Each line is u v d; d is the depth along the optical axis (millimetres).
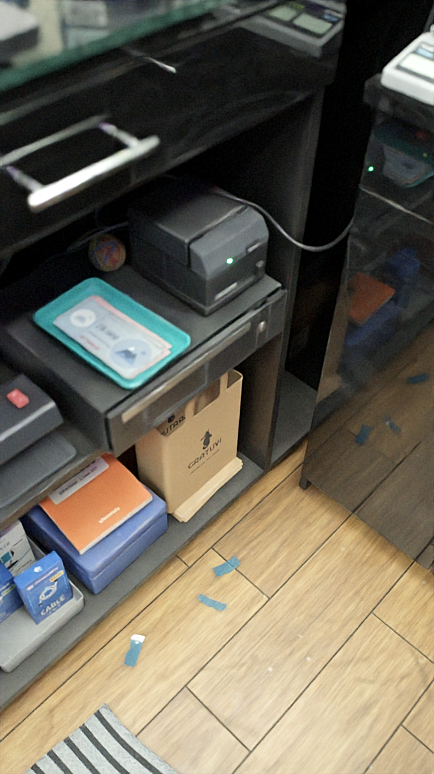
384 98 761
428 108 730
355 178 1108
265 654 1201
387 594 1279
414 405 1022
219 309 941
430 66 731
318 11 676
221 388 1141
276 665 1189
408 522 1194
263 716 1134
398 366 1001
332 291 1291
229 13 591
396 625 1240
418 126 751
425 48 747
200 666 1186
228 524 1369
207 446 1226
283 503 1403
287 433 1420
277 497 1412
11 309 933
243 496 1412
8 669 1078
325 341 1385
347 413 1148
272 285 976
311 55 707
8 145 500
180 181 947
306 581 1293
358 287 971
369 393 1080
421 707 1147
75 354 880
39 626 1141
